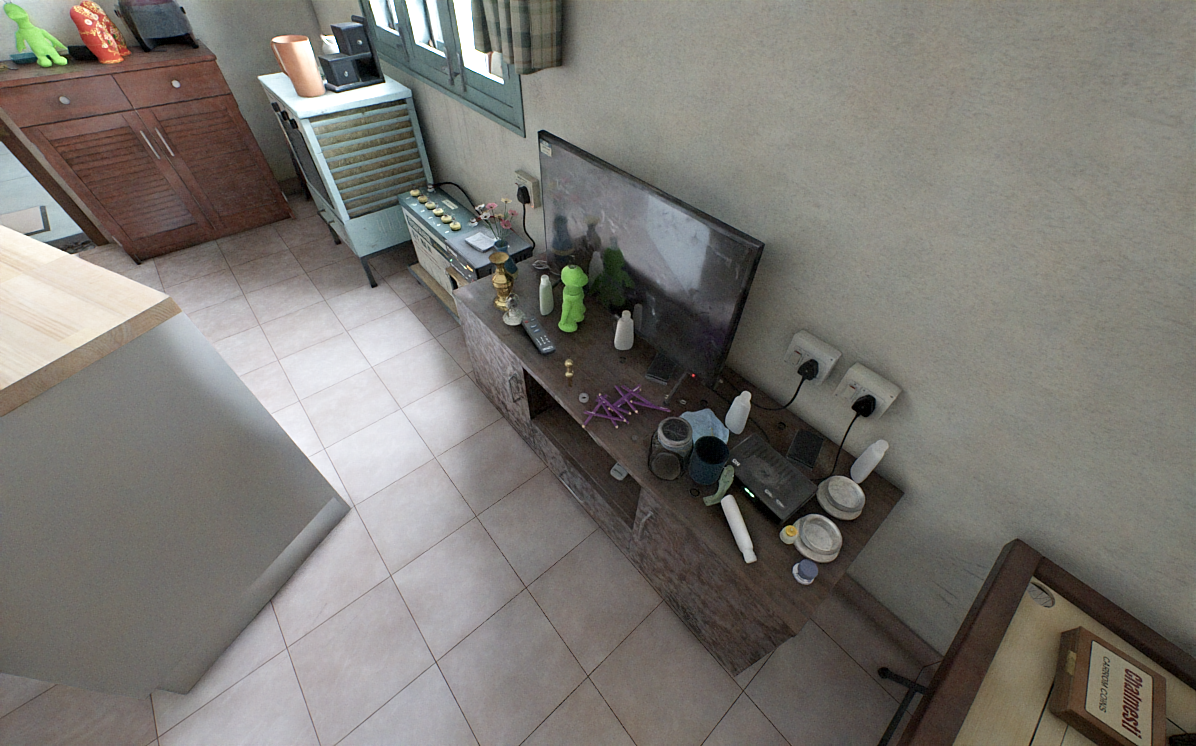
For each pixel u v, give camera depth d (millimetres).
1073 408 744
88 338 798
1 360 758
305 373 1979
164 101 2179
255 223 2752
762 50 851
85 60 2068
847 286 941
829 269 954
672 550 1119
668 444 955
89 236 2540
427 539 1500
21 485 774
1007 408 819
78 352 786
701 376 1176
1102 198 609
